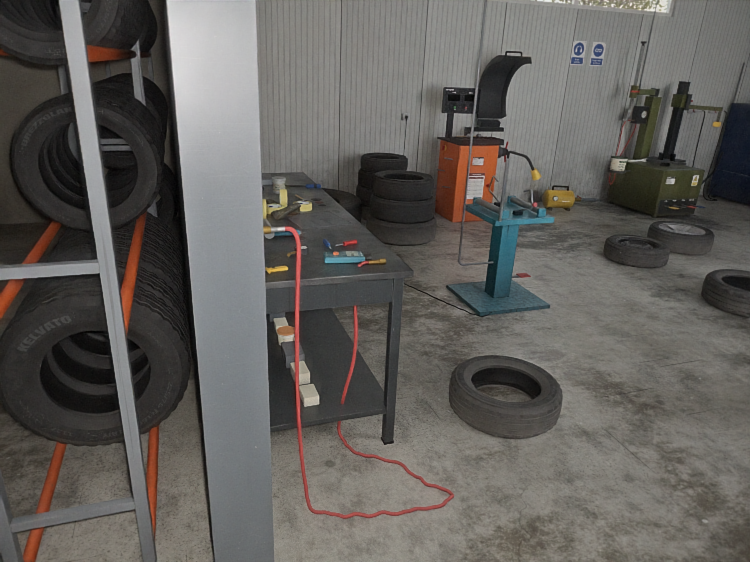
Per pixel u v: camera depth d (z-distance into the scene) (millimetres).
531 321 3970
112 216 2628
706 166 8367
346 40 6068
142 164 2583
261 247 1211
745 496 2390
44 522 1677
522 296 4324
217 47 1044
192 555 1991
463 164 6185
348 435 2669
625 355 3547
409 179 5863
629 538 2147
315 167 6465
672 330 3927
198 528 2106
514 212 3963
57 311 2091
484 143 6107
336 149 6468
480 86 6692
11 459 2417
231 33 1043
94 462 2421
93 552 1985
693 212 7173
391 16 6128
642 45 6825
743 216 7309
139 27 2846
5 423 2647
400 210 5352
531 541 2113
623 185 7424
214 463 1372
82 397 2450
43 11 2644
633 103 7546
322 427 2719
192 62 1039
